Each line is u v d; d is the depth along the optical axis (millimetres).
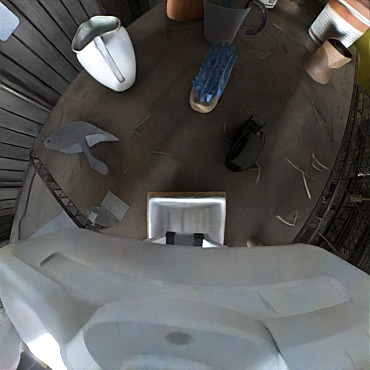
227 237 206
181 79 229
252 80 202
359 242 286
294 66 179
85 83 272
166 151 230
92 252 63
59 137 226
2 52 436
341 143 165
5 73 548
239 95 207
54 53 759
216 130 215
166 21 240
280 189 190
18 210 1388
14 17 331
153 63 241
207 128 218
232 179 208
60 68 908
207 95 181
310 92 173
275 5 176
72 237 77
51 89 983
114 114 251
